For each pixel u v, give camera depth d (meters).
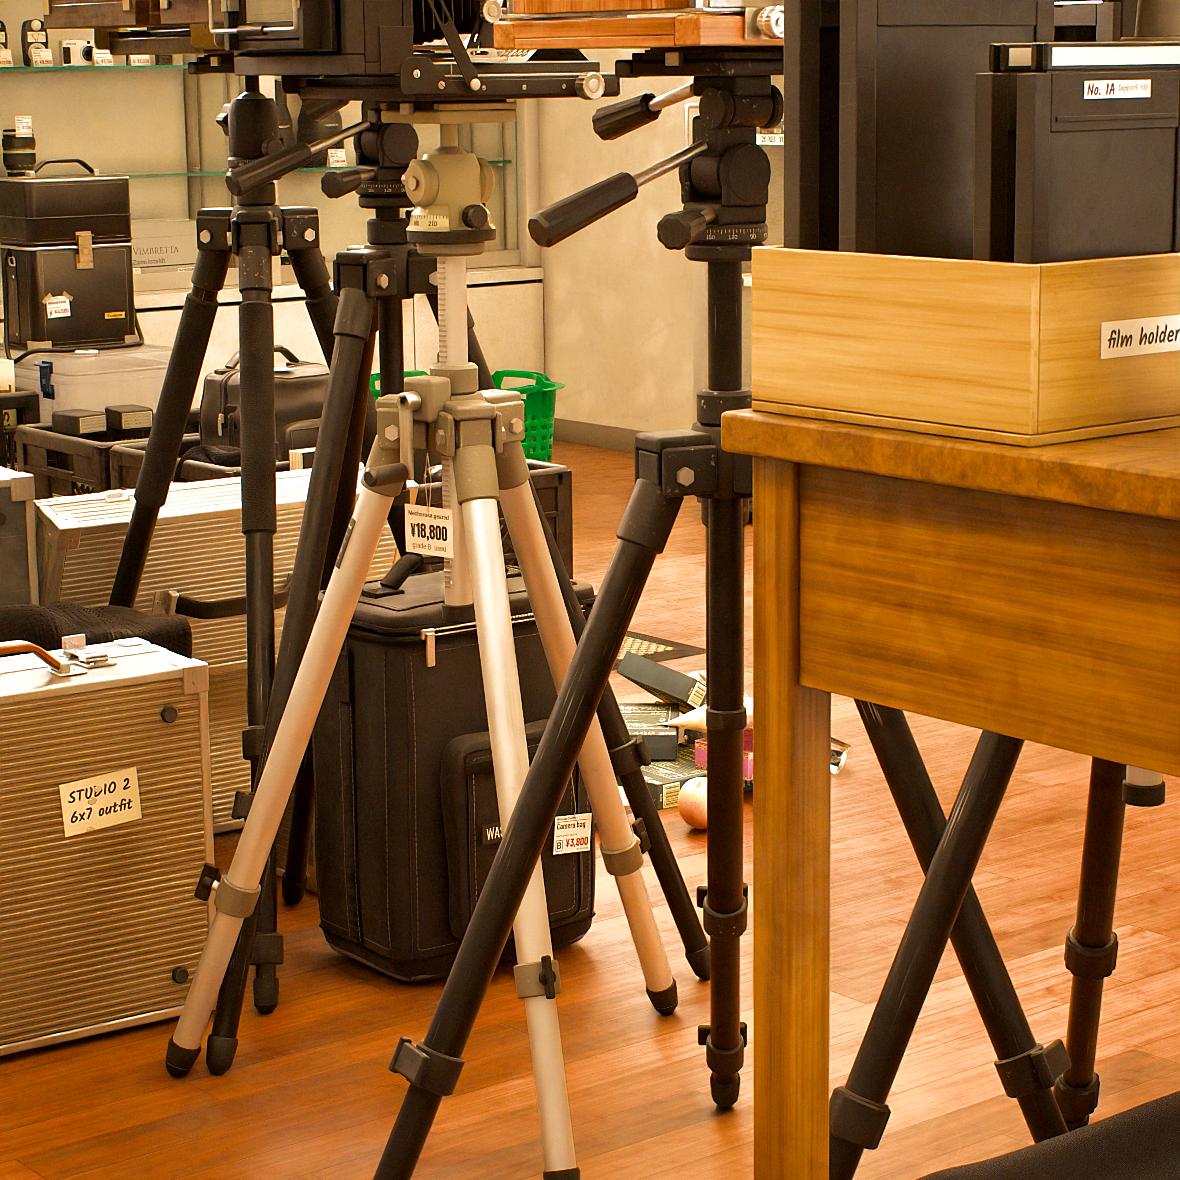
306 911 3.268
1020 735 1.367
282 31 2.335
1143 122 1.375
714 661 2.183
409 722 2.917
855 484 1.436
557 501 4.718
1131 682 1.306
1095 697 1.325
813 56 1.439
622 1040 2.825
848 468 1.414
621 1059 2.771
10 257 5.682
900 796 2.110
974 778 2.024
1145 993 2.946
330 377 2.812
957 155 1.462
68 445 5.223
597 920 3.220
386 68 2.344
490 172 2.518
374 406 3.199
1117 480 1.273
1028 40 1.485
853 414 1.424
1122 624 1.305
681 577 5.350
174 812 2.849
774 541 1.482
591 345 7.137
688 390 6.857
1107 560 1.308
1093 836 2.312
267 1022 2.891
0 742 2.726
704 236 2.100
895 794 2.114
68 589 3.260
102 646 2.942
